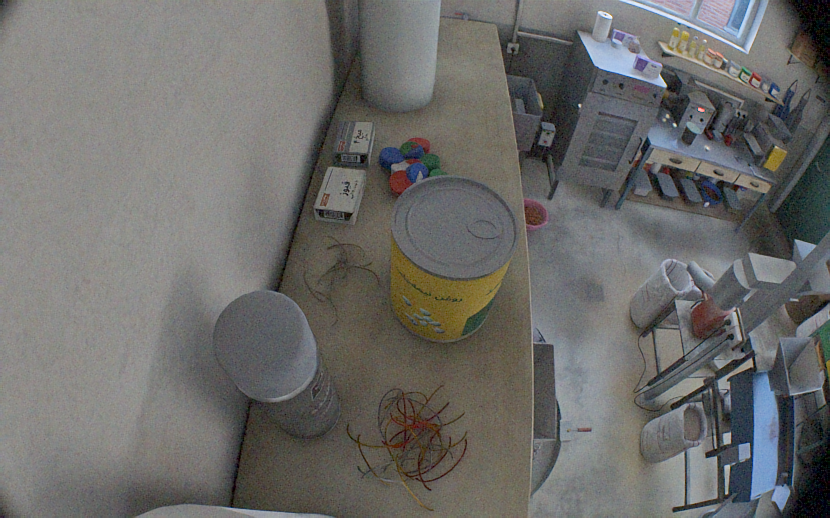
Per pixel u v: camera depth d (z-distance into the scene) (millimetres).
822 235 2780
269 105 348
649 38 2652
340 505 318
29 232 111
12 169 97
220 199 282
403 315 397
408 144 523
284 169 417
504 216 345
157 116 188
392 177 490
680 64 2752
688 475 2081
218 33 231
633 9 2484
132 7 141
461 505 319
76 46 114
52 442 118
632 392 2624
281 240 435
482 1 2738
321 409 297
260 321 229
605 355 2791
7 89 85
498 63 686
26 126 100
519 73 3233
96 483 143
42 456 110
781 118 2735
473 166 535
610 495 2224
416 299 354
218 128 262
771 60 2314
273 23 317
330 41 516
